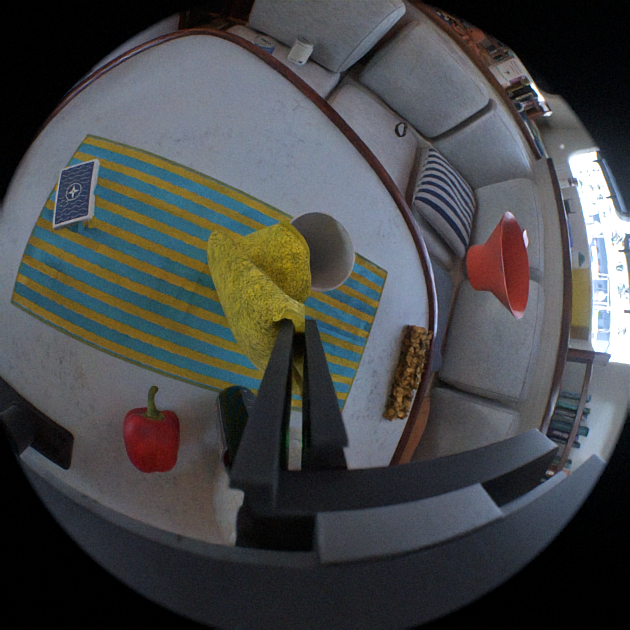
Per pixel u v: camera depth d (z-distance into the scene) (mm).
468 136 713
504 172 788
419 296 437
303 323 81
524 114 583
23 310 153
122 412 226
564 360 533
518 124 614
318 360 53
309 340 68
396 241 405
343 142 348
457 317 885
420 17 349
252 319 105
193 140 246
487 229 851
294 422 334
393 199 399
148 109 206
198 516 266
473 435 648
